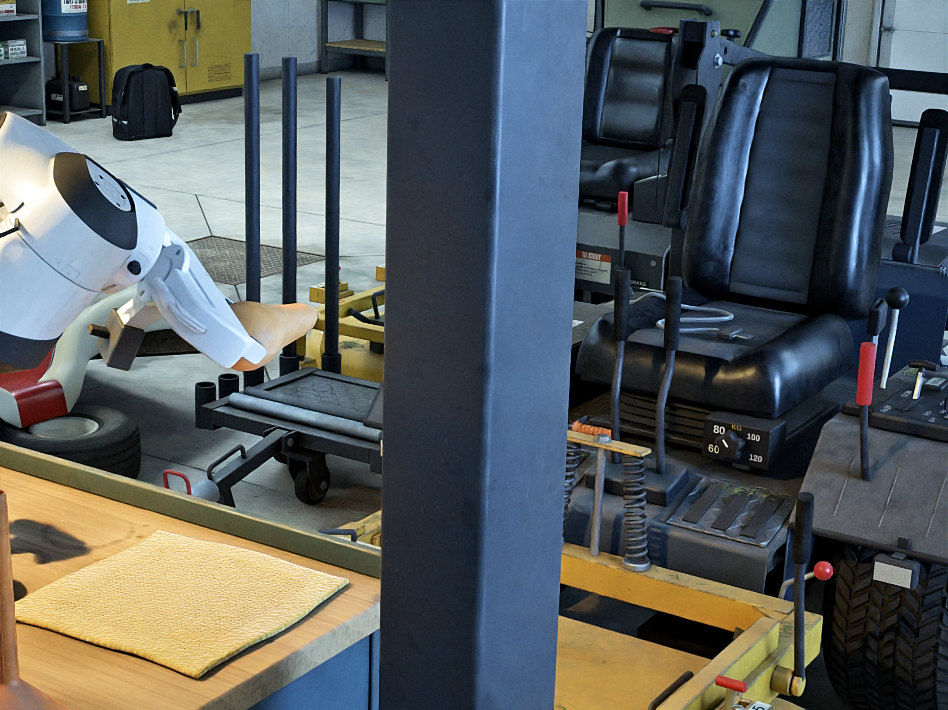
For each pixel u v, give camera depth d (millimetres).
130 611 1583
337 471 4406
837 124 3329
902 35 10621
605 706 2627
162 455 4485
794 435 3186
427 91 1189
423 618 1301
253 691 1478
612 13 5633
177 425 4724
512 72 1169
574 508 3022
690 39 3709
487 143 1172
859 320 3601
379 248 6957
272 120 10266
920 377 2997
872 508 2841
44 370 4399
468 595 1272
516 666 1336
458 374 1230
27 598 1601
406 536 1292
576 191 1280
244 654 1515
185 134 9656
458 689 1298
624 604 3661
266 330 1568
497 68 1156
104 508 1843
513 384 1250
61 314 1357
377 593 1650
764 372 3003
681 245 3829
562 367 1312
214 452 4519
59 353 4358
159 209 7594
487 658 1292
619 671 2743
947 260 3589
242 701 1467
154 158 8864
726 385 3030
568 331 1310
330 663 1604
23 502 1853
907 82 3942
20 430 4171
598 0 5665
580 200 5395
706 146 3440
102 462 4113
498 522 1268
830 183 3342
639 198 4866
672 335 2927
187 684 1457
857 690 3025
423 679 1315
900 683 2949
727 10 5427
